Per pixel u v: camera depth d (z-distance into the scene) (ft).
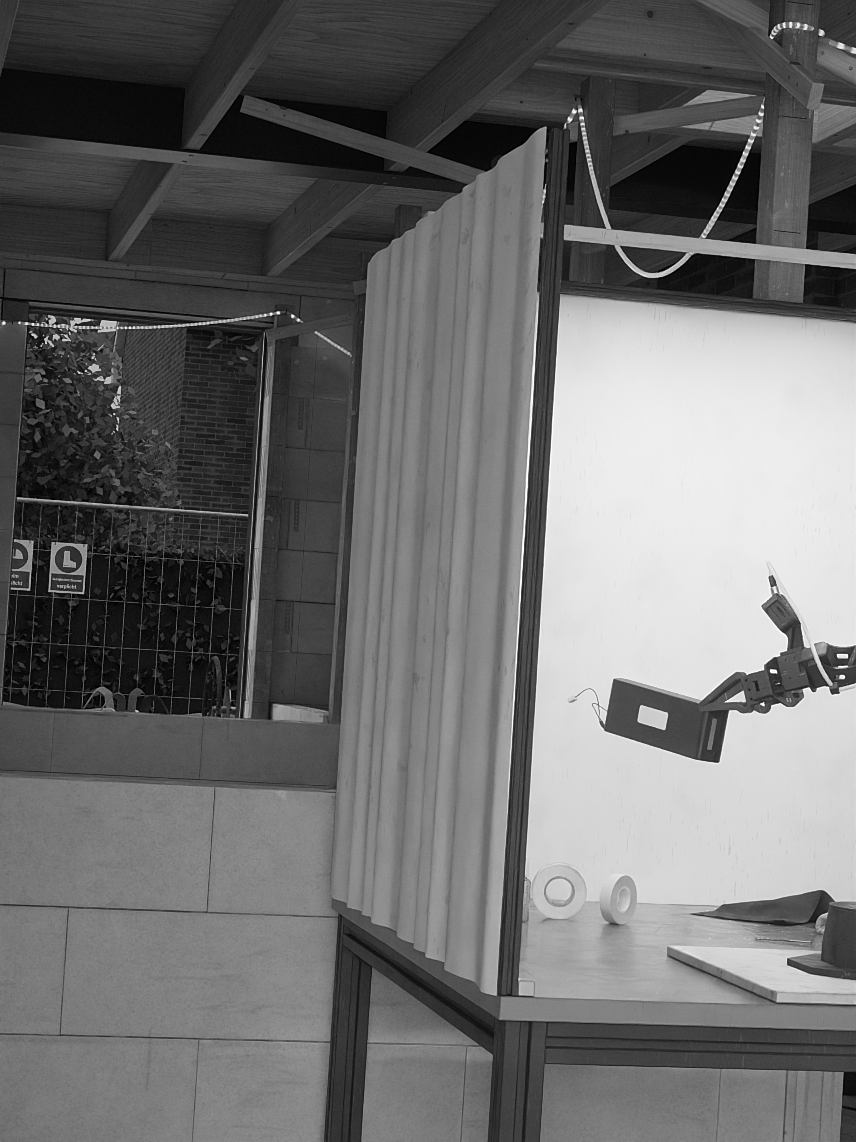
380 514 11.832
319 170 24.159
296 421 31.616
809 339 13.235
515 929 9.099
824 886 13.217
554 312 9.172
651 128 19.348
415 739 10.687
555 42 18.723
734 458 13.153
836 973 9.898
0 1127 12.547
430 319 11.059
